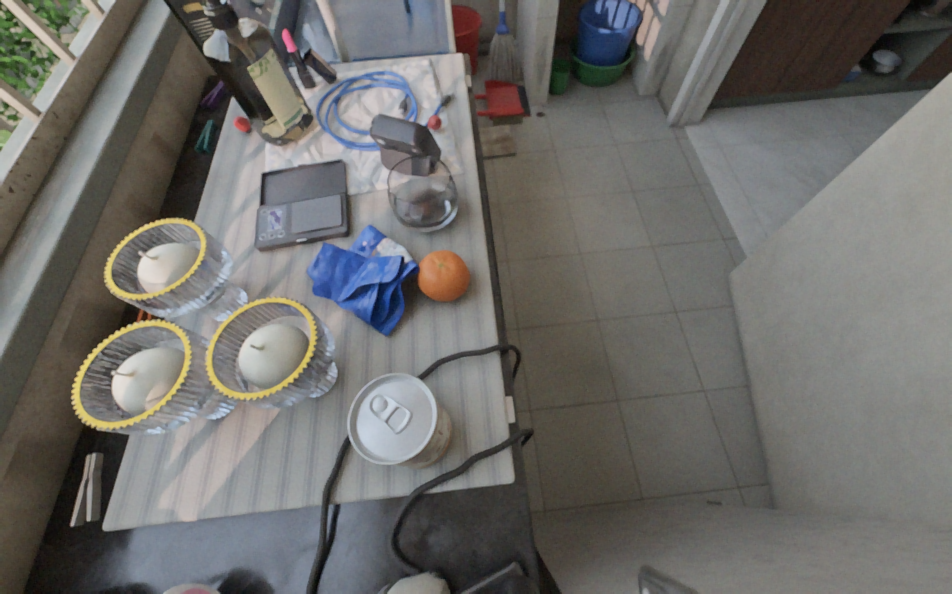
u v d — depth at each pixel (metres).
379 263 0.452
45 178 0.454
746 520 0.595
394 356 0.440
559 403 1.256
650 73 1.826
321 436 0.402
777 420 1.115
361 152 0.586
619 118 1.859
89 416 0.306
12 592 0.351
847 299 0.915
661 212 1.598
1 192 0.410
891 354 0.798
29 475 0.373
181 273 0.377
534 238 1.553
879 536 0.404
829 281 0.972
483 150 1.765
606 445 1.195
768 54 1.607
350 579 0.356
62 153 0.472
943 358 0.702
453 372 0.430
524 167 1.728
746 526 0.547
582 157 1.748
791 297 1.101
